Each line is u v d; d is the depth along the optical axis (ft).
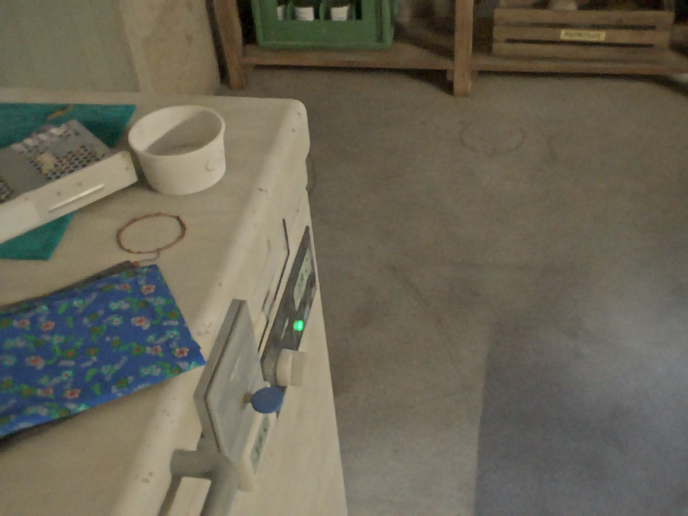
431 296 6.286
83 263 2.383
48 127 2.890
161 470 1.910
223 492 1.881
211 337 2.187
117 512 1.784
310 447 3.594
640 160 7.374
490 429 5.361
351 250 6.731
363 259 6.642
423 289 6.347
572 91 8.280
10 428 1.901
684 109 7.914
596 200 7.004
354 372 5.782
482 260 6.546
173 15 7.521
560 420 5.381
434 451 5.264
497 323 6.040
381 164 7.581
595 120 7.879
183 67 7.815
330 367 5.829
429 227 6.883
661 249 6.511
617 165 7.342
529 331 5.963
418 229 6.873
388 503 5.013
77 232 2.489
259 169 2.671
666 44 7.710
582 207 6.948
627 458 5.145
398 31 8.665
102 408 1.989
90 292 2.247
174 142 2.750
